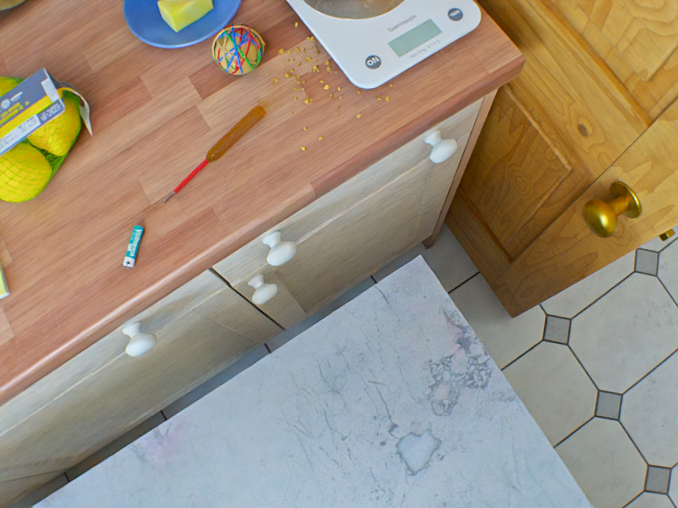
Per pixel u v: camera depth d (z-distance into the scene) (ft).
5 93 1.907
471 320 4.844
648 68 1.814
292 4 2.092
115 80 2.114
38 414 2.550
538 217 3.356
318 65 2.091
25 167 1.852
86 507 1.973
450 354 2.064
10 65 2.154
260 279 2.684
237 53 1.943
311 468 1.989
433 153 2.392
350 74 2.014
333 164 2.005
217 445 2.015
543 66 2.352
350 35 2.051
